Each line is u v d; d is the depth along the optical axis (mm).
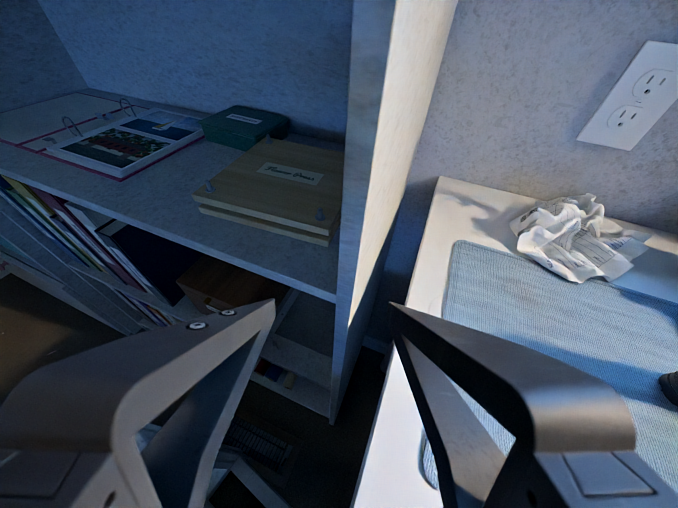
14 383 935
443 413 76
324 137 496
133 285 665
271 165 357
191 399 75
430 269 311
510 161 409
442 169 461
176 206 337
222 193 307
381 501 169
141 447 329
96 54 563
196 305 605
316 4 356
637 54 280
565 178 396
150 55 514
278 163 362
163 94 571
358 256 197
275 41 409
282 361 572
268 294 587
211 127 472
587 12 276
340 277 227
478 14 309
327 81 422
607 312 278
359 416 930
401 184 366
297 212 290
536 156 390
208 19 424
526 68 327
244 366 86
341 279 228
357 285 246
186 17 435
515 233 361
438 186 441
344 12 351
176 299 649
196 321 75
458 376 62
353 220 173
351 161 142
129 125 472
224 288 530
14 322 1094
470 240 351
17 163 390
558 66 314
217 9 408
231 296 518
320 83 429
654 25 264
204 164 413
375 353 1091
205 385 79
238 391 83
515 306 278
